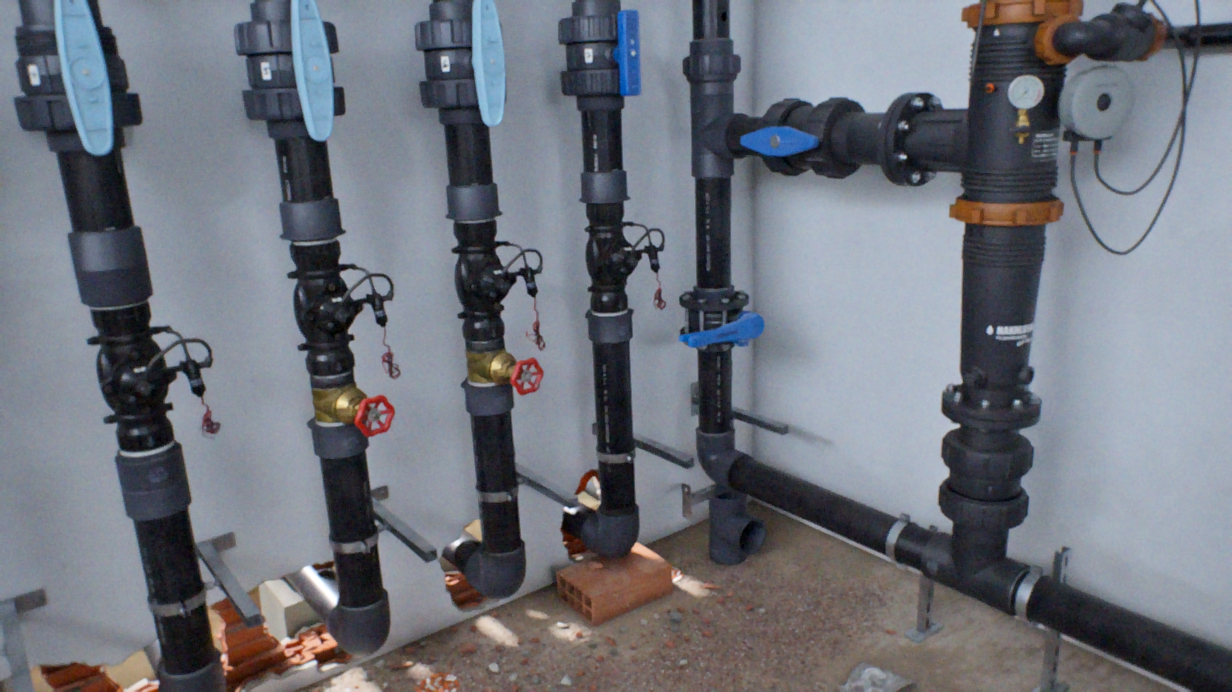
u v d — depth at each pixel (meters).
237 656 2.410
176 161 2.018
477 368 2.326
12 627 1.886
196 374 1.848
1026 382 2.048
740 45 2.964
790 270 3.071
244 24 1.830
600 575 2.776
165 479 1.887
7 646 1.819
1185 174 2.057
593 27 2.287
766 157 2.429
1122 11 1.743
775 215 3.075
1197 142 2.025
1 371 1.896
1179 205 2.079
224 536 2.247
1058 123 1.901
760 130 2.350
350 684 2.469
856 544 3.083
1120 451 2.302
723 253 2.752
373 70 2.246
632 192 2.814
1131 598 2.356
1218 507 2.143
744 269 3.184
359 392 2.091
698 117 2.642
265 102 1.867
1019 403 2.042
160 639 1.991
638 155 2.799
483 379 2.336
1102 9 2.126
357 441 2.134
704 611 2.742
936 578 2.300
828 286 2.953
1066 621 2.040
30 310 1.906
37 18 1.613
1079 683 2.349
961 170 2.077
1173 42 1.889
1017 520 2.138
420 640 2.656
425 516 2.593
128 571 2.130
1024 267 1.968
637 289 2.904
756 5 2.956
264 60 1.854
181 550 1.947
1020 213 1.899
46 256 1.904
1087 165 2.224
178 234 2.050
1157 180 2.106
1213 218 2.030
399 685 2.454
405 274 2.406
